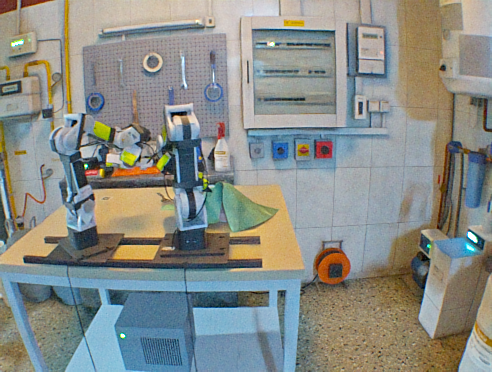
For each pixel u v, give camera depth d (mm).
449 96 2246
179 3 2055
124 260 1016
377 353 1795
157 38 2089
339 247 2503
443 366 1604
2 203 2460
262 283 1015
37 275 1024
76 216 1018
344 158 2359
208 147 2318
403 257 2581
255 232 1239
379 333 1959
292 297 1028
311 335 2005
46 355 1774
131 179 1859
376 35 2047
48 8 2012
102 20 2063
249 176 2378
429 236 2231
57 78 2076
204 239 1040
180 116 988
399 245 2551
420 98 2251
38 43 2077
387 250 2559
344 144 2332
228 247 1073
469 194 1933
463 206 2211
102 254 1032
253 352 1569
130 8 2051
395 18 2097
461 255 1678
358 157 2359
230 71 2188
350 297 2354
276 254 1079
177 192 1020
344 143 2331
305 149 2256
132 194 1689
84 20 2055
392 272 2601
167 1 2048
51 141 941
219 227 1289
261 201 1543
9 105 2023
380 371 1658
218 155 1903
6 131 2235
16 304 1061
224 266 1003
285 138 2314
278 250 1104
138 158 1205
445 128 2311
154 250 1121
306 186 2406
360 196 2435
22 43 2013
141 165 1290
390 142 2334
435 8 2069
